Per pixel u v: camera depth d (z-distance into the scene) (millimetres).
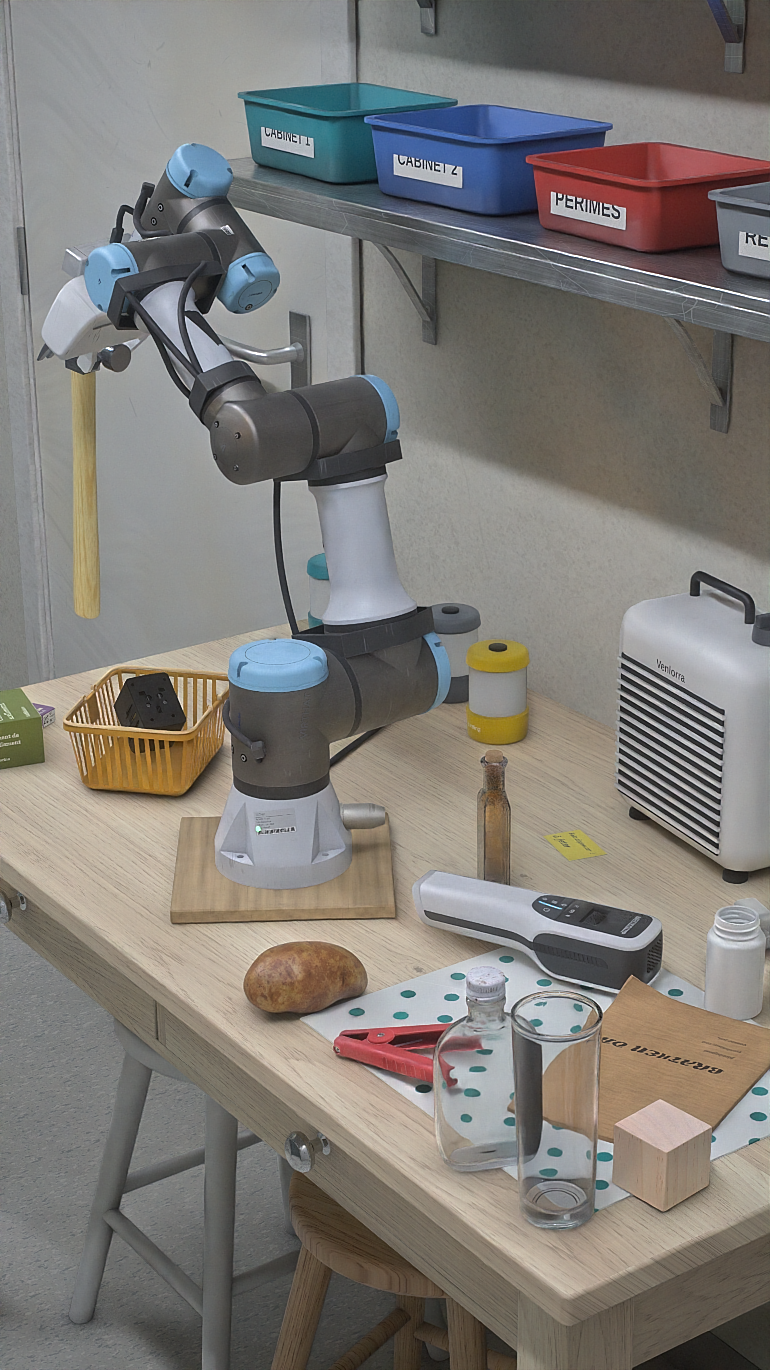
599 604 2473
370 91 2530
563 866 2176
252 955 2017
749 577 2267
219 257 2179
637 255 1995
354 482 2112
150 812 2301
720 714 2074
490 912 1976
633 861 2184
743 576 2274
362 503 2122
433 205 2244
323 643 2130
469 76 2461
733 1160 1709
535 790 2341
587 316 2386
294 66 2730
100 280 2134
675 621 2156
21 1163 3070
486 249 2103
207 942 2041
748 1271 1727
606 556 2445
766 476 2216
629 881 2144
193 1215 2953
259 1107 1957
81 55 3153
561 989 1950
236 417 2046
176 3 2919
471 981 1647
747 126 2136
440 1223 1671
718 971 1885
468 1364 2120
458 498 2646
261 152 2474
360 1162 1751
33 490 3559
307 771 2093
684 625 2145
